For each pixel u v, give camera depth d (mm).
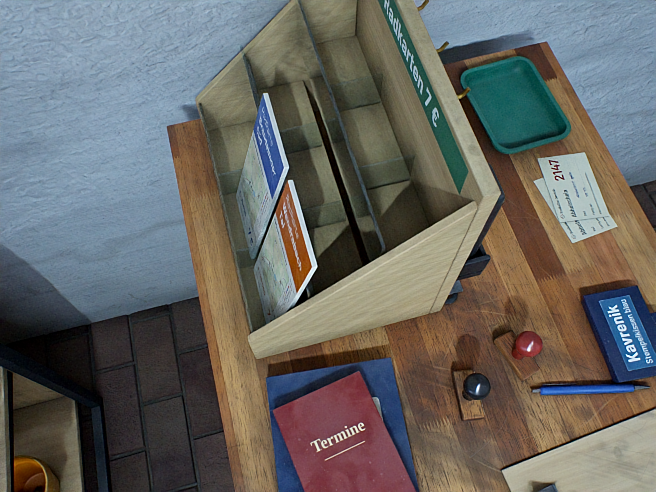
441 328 745
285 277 638
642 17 1125
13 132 954
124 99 953
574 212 811
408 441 667
